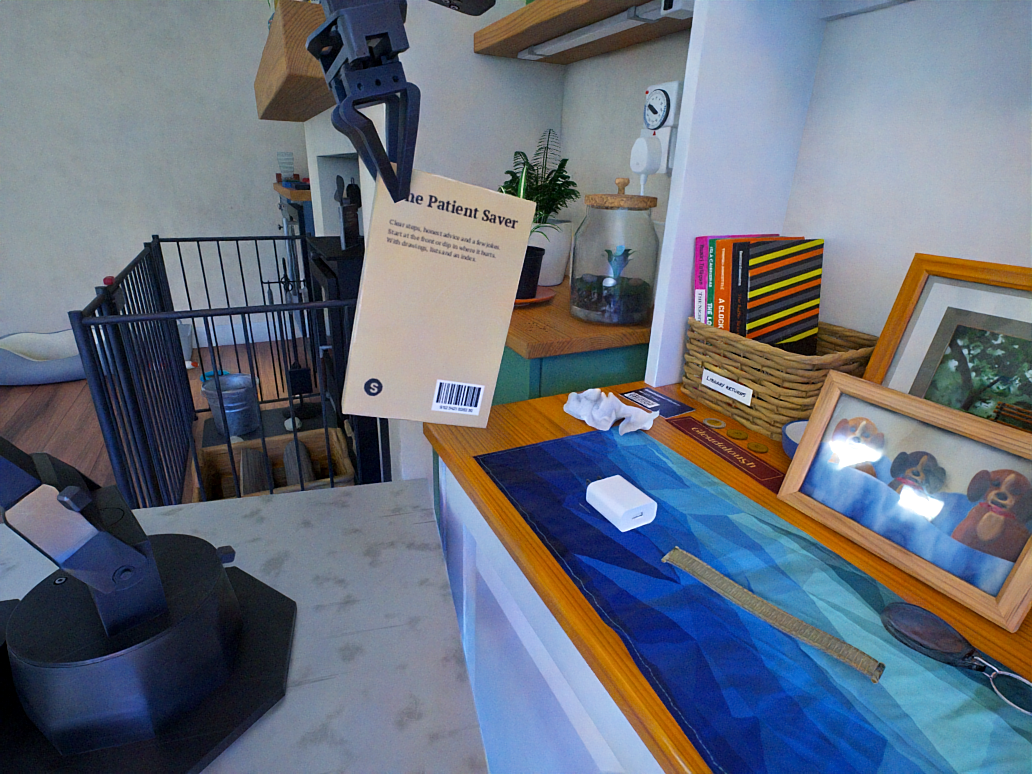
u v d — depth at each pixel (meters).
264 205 3.048
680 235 0.670
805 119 0.693
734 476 0.528
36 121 2.519
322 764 0.347
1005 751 0.278
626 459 0.552
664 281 0.696
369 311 0.421
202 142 2.822
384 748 0.358
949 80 0.552
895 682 0.314
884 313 0.640
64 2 2.423
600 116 1.074
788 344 0.662
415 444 1.326
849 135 0.648
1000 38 0.512
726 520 0.458
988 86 0.525
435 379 0.454
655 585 0.383
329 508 0.606
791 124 0.686
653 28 0.846
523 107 1.151
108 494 0.378
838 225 0.675
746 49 0.617
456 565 0.650
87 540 0.305
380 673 0.411
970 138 0.543
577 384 0.814
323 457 1.614
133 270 1.513
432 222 0.416
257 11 2.733
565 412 0.658
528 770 0.523
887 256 0.629
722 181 0.669
